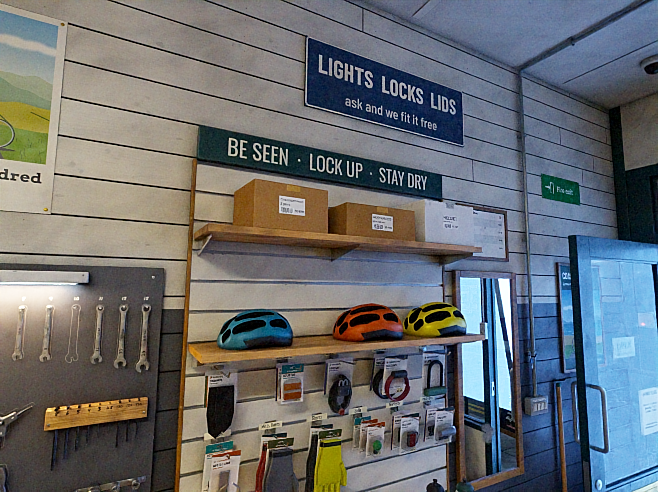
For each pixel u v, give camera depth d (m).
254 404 1.309
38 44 1.120
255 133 1.424
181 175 1.282
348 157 1.580
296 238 1.210
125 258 1.183
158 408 1.184
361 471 1.484
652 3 1.728
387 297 1.623
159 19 1.295
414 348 1.668
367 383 1.548
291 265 1.424
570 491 2.127
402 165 1.758
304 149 1.484
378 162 1.653
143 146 1.234
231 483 1.153
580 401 1.935
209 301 1.270
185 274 1.259
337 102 1.604
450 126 1.923
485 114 2.080
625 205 2.620
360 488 1.475
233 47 1.414
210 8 1.386
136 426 1.118
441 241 1.507
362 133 1.665
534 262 2.165
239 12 1.443
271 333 1.145
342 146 1.607
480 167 2.019
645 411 2.170
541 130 2.322
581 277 1.991
